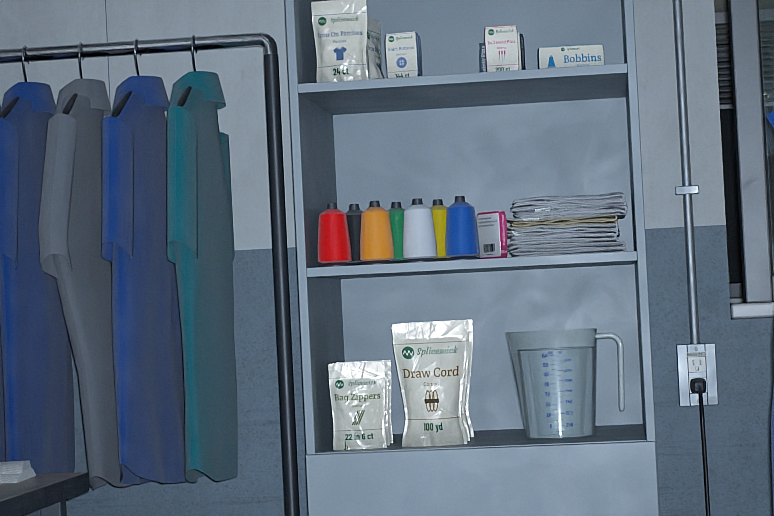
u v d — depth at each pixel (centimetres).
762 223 365.5
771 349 362.8
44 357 338.1
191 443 322.9
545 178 367.4
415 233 331.0
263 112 375.5
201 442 324.7
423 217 331.4
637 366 364.6
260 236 375.1
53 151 325.2
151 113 344.3
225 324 345.0
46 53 348.8
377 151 371.4
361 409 333.9
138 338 328.6
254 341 374.8
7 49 350.2
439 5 370.5
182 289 324.4
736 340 363.7
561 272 366.7
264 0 375.9
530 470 323.8
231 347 347.6
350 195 371.9
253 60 375.9
